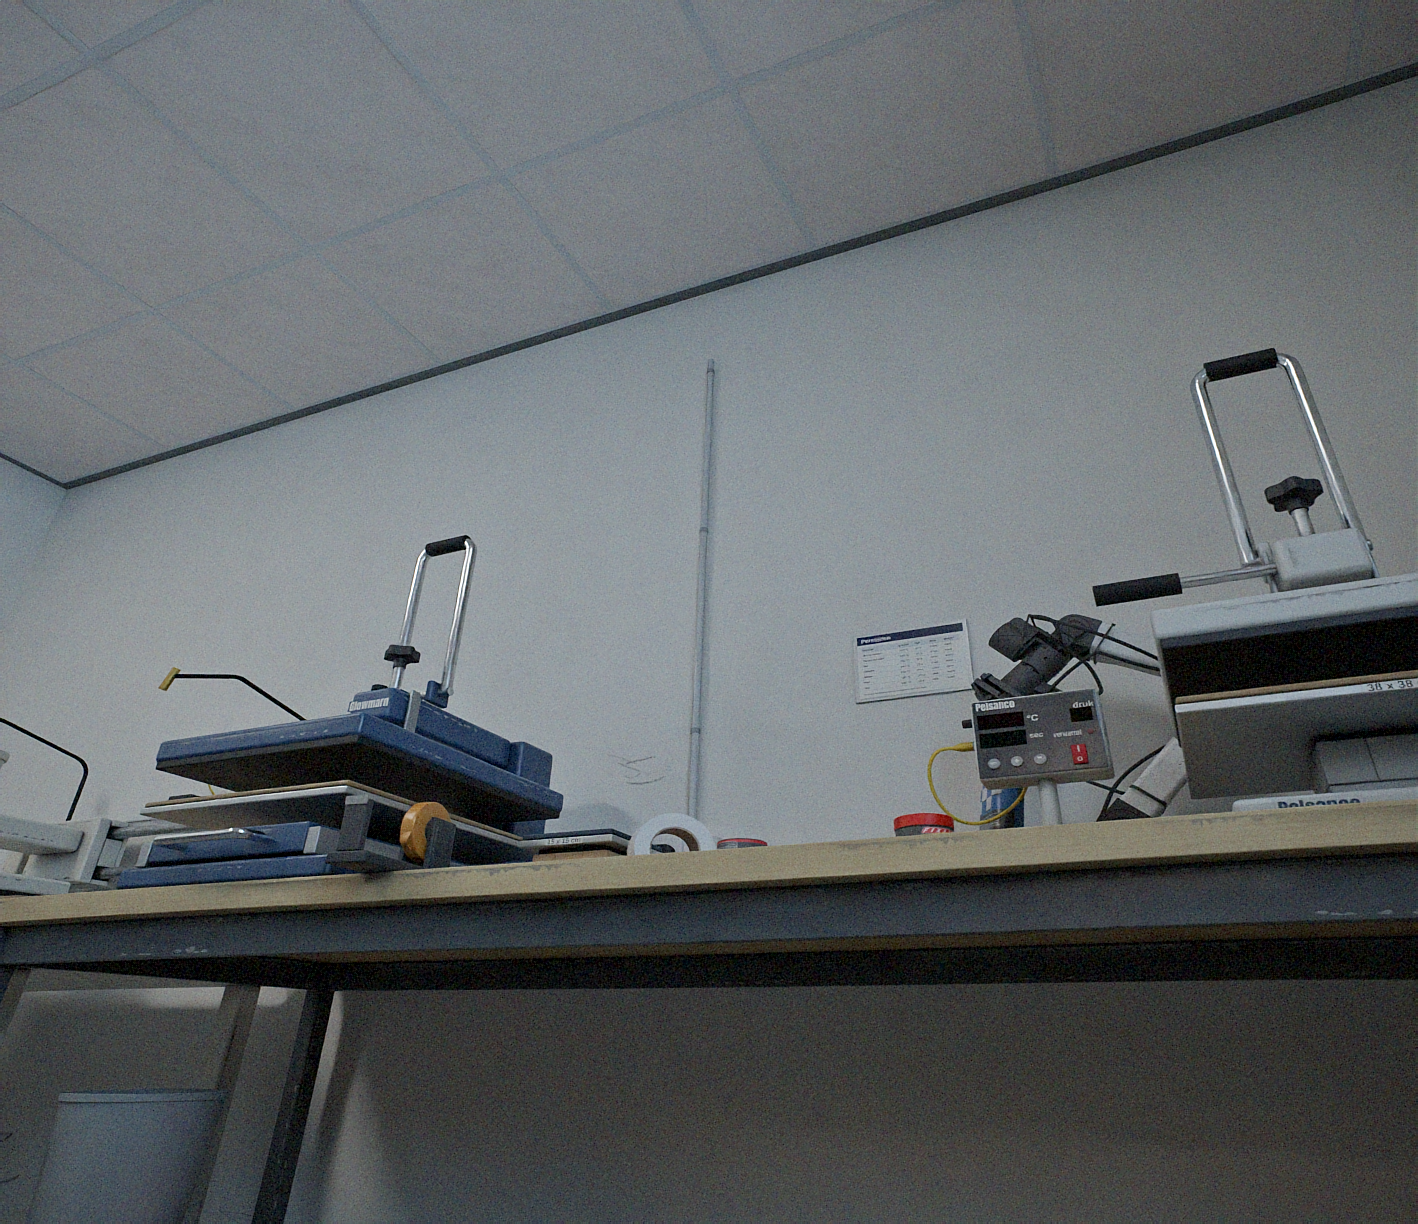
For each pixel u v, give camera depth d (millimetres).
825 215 2439
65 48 2075
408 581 2623
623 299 2724
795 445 2291
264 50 2063
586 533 2433
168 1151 1410
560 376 2786
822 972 1601
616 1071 1740
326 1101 1952
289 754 1395
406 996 1995
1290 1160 1307
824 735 1896
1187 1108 1378
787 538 2167
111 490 3557
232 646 2804
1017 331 2186
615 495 2457
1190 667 1033
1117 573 1811
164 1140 1409
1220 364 1387
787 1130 1577
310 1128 1937
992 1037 1521
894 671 1894
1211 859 859
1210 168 2187
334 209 2446
